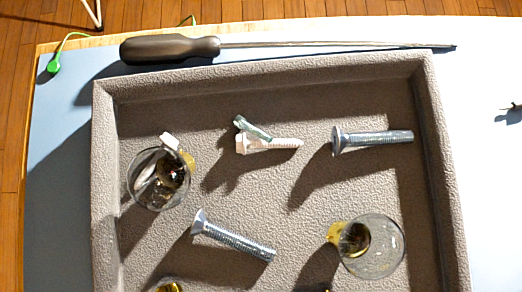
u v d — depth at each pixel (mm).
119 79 377
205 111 386
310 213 361
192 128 382
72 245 388
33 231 392
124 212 364
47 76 435
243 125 372
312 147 375
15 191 1183
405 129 378
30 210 398
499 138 407
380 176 367
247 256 353
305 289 345
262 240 356
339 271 348
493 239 381
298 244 354
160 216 363
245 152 363
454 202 342
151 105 389
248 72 375
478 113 414
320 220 359
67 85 432
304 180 368
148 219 362
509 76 424
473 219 387
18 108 1253
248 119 383
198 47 416
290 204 363
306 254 352
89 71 435
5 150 1217
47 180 405
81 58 440
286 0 1322
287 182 368
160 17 1318
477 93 419
